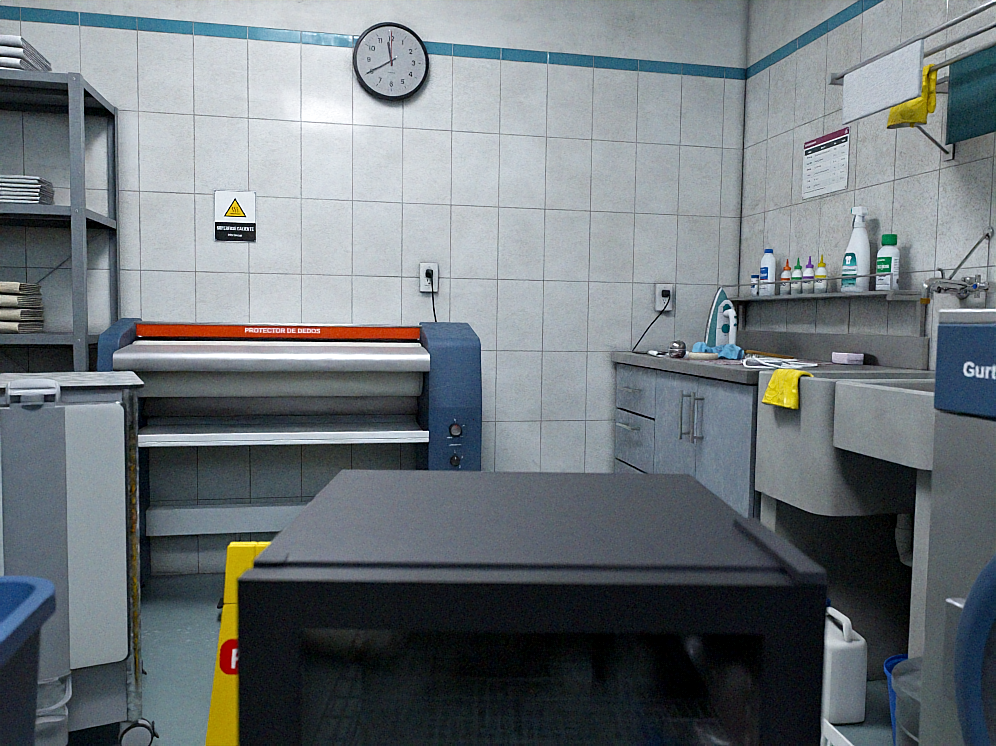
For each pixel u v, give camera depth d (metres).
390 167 3.238
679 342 2.914
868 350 2.669
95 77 2.998
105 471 1.716
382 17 3.192
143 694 2.178
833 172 2.889
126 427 1.736
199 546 3.186
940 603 1.175
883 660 2.331
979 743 1.045
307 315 3.210
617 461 3.438
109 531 1.727
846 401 1.854
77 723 1.814
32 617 0.849
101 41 2.994
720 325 3.265
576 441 3.474
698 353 2.821
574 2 3.343
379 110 3.214
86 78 2.992
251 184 3.134
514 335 3.387
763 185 3.372
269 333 2.904
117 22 3.000
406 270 3.278
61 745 1.739
